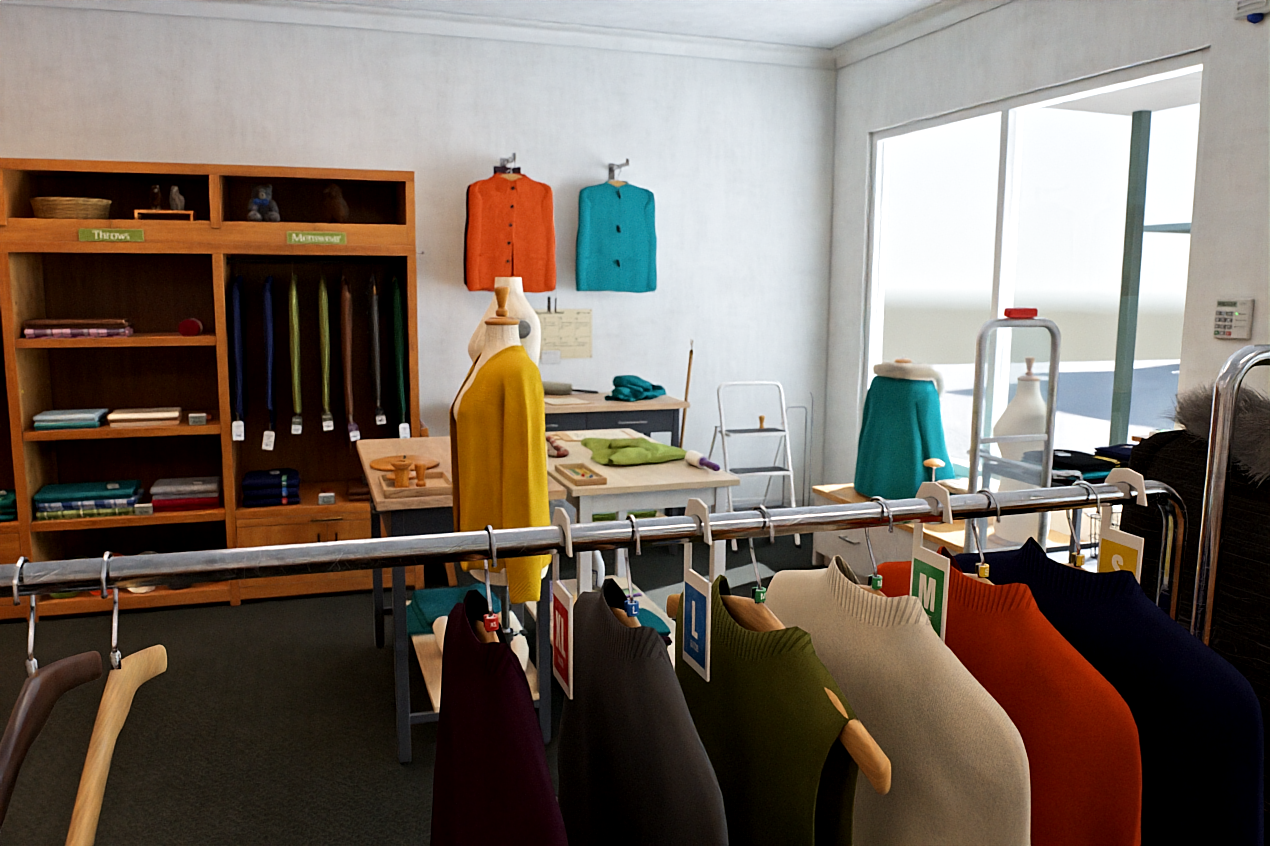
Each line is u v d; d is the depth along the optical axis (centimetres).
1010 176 475.4
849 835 81.3
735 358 619.9
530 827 65.6
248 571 75.7
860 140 592.0
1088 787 83.6
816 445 647.7
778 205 614.8
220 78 502.7
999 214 480.1
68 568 71.7
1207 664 88.8
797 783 81.8
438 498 298.2
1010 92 464.1
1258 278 344.6
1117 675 96.9
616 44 565.9
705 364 613.8
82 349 479.2
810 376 639.1
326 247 454.4
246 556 75.8
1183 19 369.1
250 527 461.0
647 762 77.0
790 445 641.4
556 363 582.6
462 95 543.4
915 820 87.1
